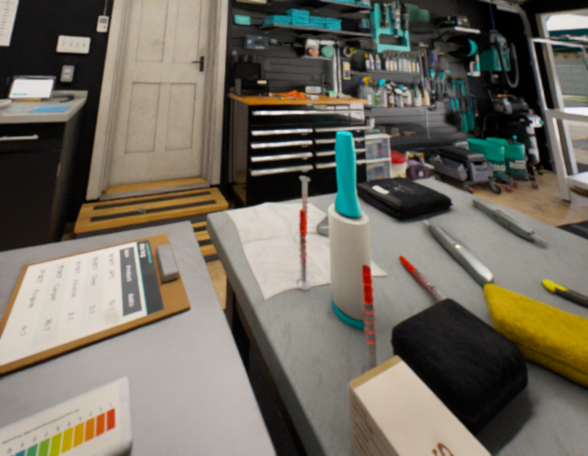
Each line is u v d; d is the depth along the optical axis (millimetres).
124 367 256
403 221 563
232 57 2361
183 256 405
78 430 202
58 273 357
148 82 2268
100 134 1929
